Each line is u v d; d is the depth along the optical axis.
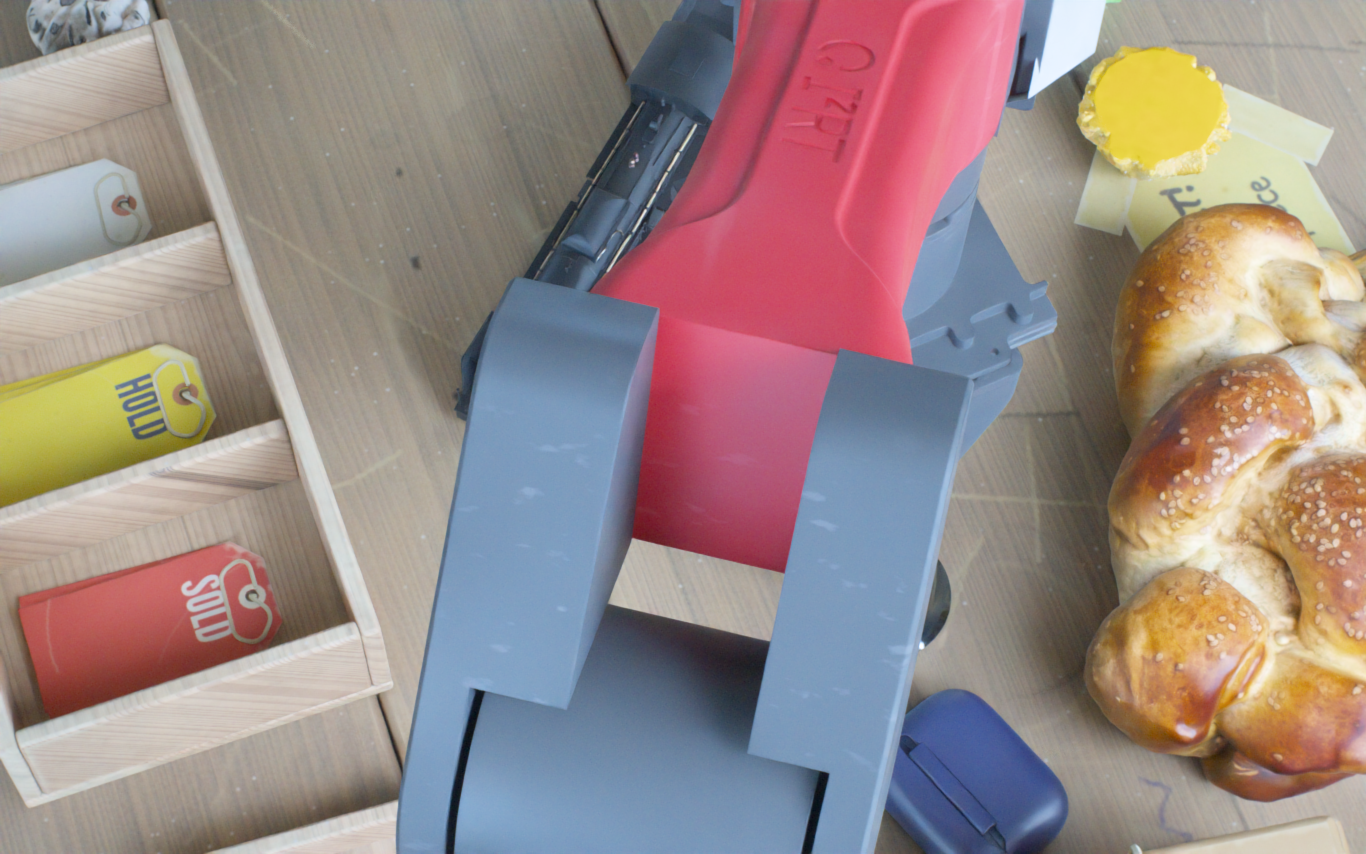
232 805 1.009
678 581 1.046
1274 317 1.043
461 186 1.120
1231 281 1.040
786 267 0.591
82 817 1.007
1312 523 0.978
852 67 0.651
